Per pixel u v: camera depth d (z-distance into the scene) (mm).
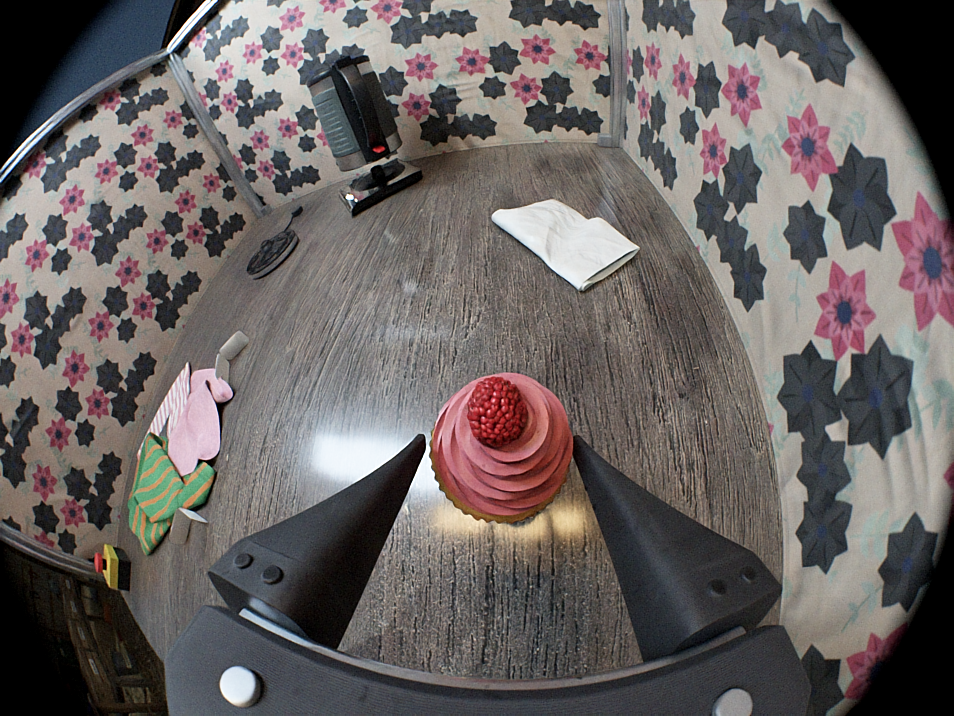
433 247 389
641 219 347
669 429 209
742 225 195
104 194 197
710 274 277
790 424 146
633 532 54
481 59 391
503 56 380
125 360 342
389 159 617
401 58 390
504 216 361
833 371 95
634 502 63
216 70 291
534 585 176
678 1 97
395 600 185
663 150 324
